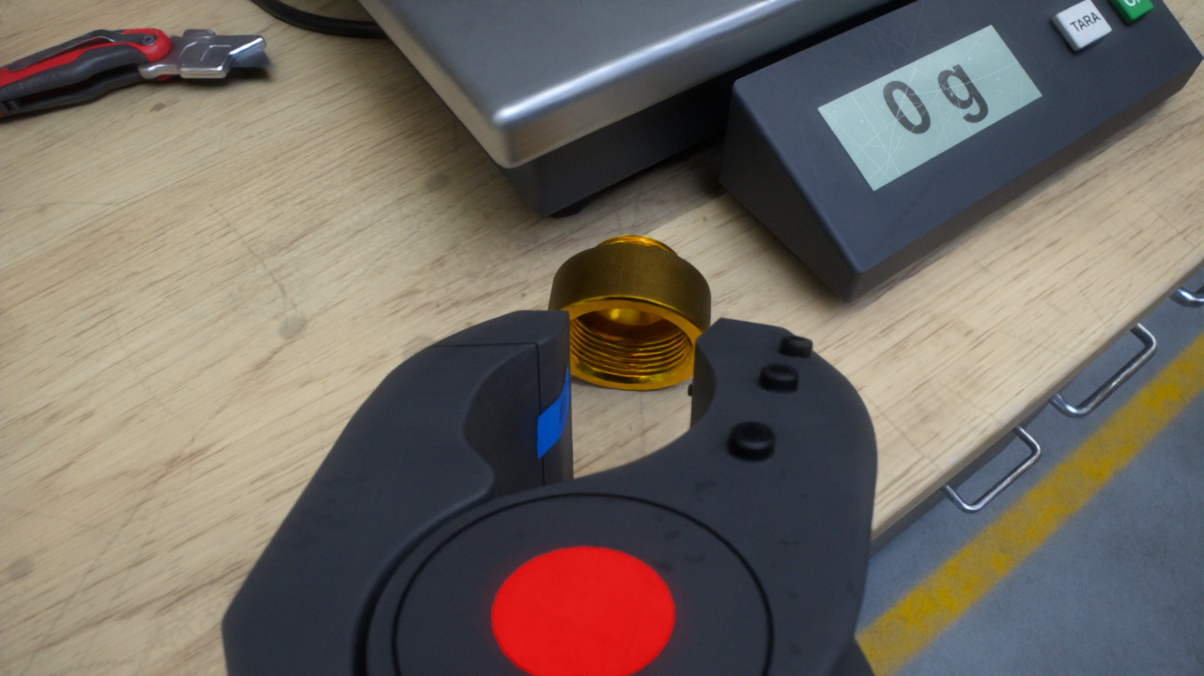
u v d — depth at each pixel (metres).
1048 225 0.292
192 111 0.343
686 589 0.073
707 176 0.310
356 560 0.077
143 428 0.248
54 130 0.340
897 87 0.265
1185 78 0.315
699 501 0.086
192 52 0.348
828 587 0.073
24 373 0.262
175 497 0.234
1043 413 1.245
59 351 0.267
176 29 0.384
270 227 0.299
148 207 0.308
